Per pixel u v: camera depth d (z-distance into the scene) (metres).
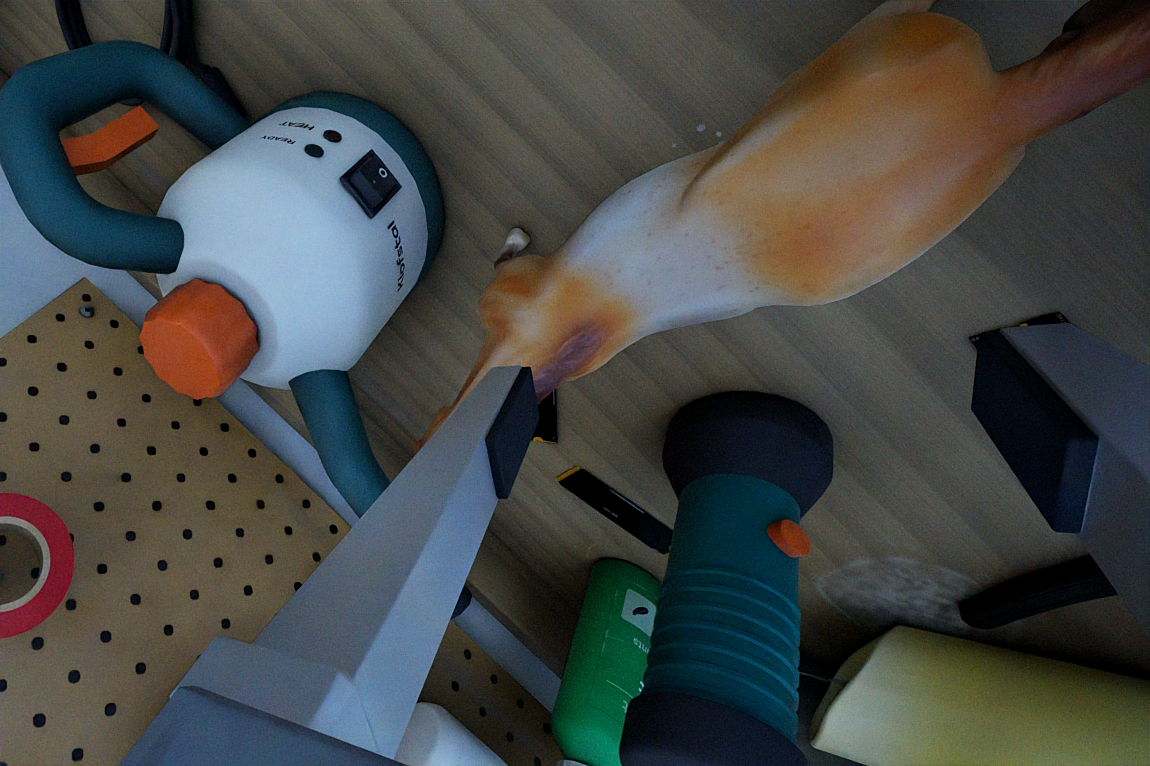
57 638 0.302
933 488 0.271
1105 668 0.278
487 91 0.272
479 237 0.317
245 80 0.336
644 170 0.257
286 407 0.426
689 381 0.302
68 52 0.276
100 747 0.291
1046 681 0.265
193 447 0.376
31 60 0.421
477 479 0.104
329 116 0.288
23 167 0.246
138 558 0.334
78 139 0.271
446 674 0.386
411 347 0.390
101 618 0.314
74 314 0.379
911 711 0.280
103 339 0.380
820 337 0.259
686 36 0.223
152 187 0.432
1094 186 0.192
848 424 0.274
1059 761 0.252
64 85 0.264
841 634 0.345
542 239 0.299
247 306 0.268
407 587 0.079
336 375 0.294
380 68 0.291
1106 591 0.249
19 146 0.246
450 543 0.092
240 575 0.355
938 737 0.274
